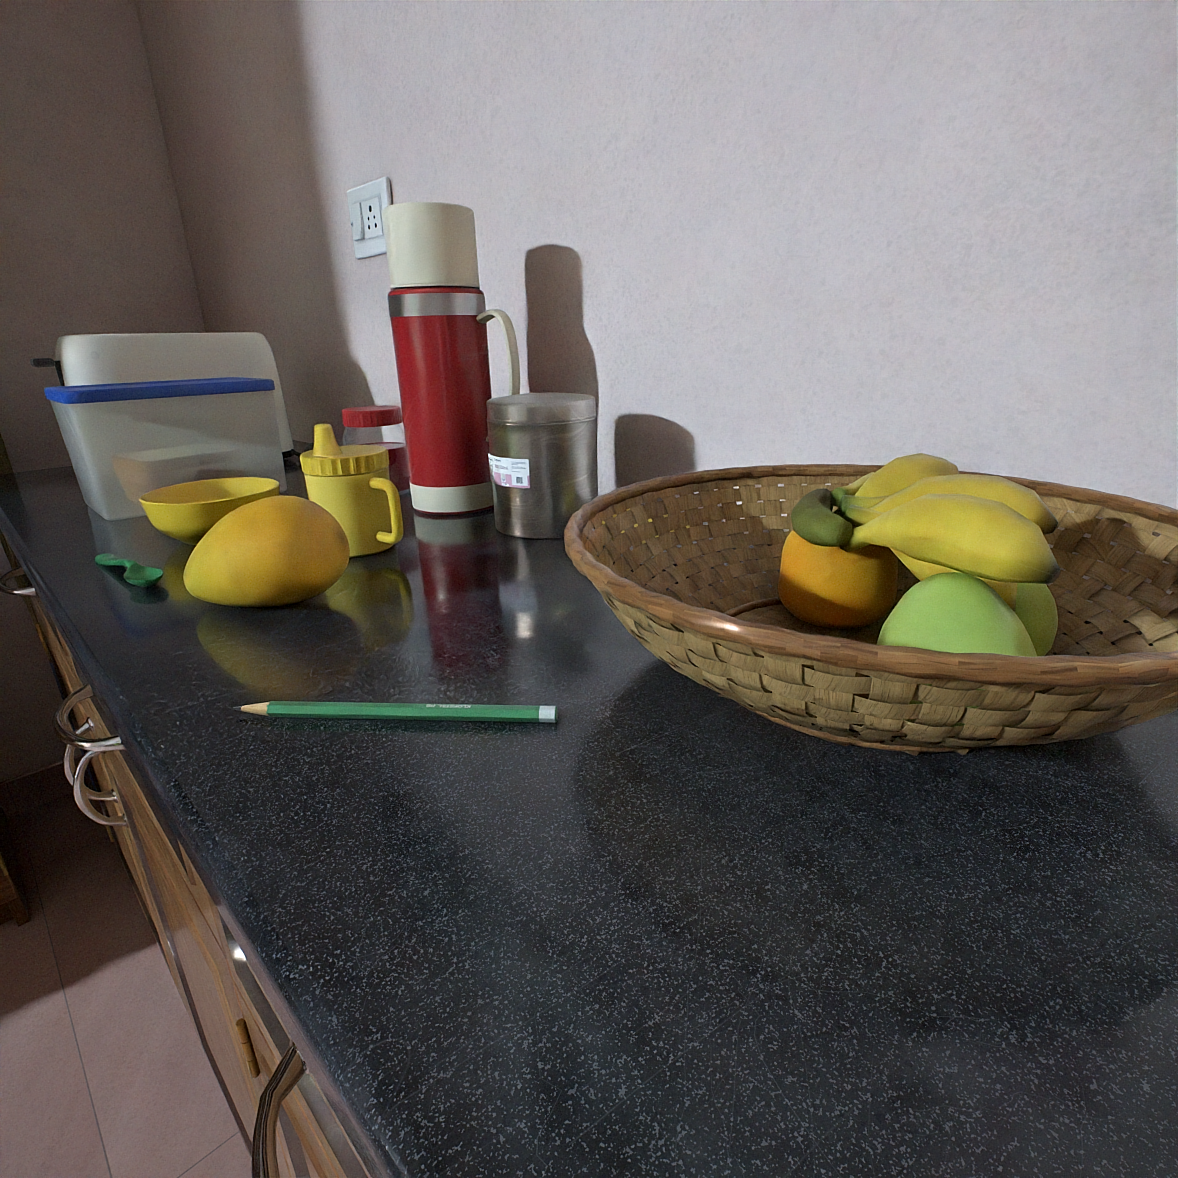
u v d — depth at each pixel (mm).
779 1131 149
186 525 574
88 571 544
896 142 447
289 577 424
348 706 316
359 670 366
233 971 394
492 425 583
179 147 1353
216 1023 615
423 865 228
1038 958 189
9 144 1243
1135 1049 164
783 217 514
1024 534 255
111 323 1410
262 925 208
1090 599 356
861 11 441
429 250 604
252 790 269
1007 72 396
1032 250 410
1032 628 316
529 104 666
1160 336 378
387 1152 150
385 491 561
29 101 1248
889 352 485
